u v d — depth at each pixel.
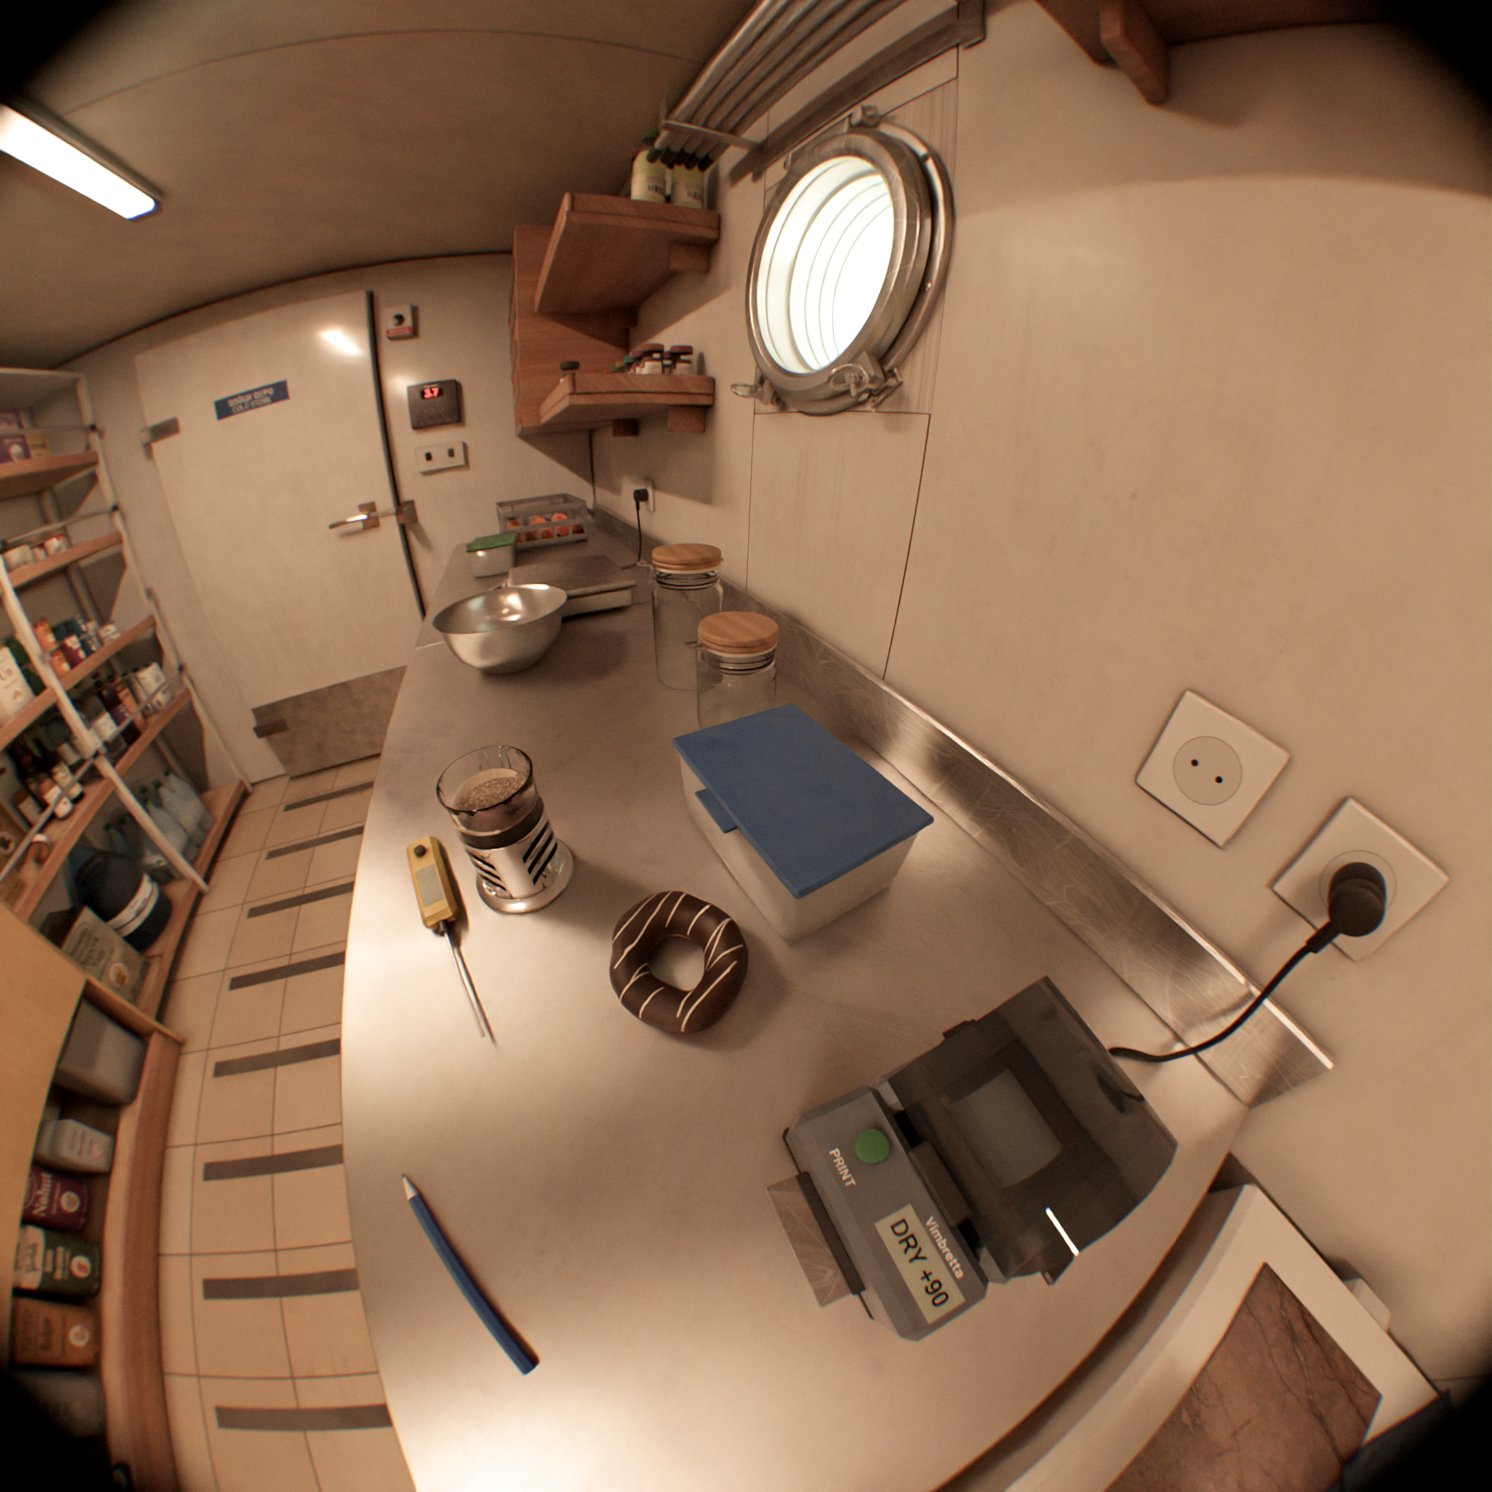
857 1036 0.289
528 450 1.561
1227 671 0.213
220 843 1.270
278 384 0.891
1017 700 0.380
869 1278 0.126
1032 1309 0.126
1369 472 0.102
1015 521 0.330
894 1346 0.123
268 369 0.842
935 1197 0.147
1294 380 0.118
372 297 0.933
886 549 0.476
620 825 0.451
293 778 1.649
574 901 0.373
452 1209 0.168
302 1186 0.522
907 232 0.262
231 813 1.342
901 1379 0.106
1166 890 0.276
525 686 0.669
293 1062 0.752
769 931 0.362
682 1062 0.271
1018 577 0.345
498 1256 0.152
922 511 0.415
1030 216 0.196
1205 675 0.228
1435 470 0.069
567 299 0.773
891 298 0.311
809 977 0.329
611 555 1.346
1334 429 0.111
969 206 0.228
